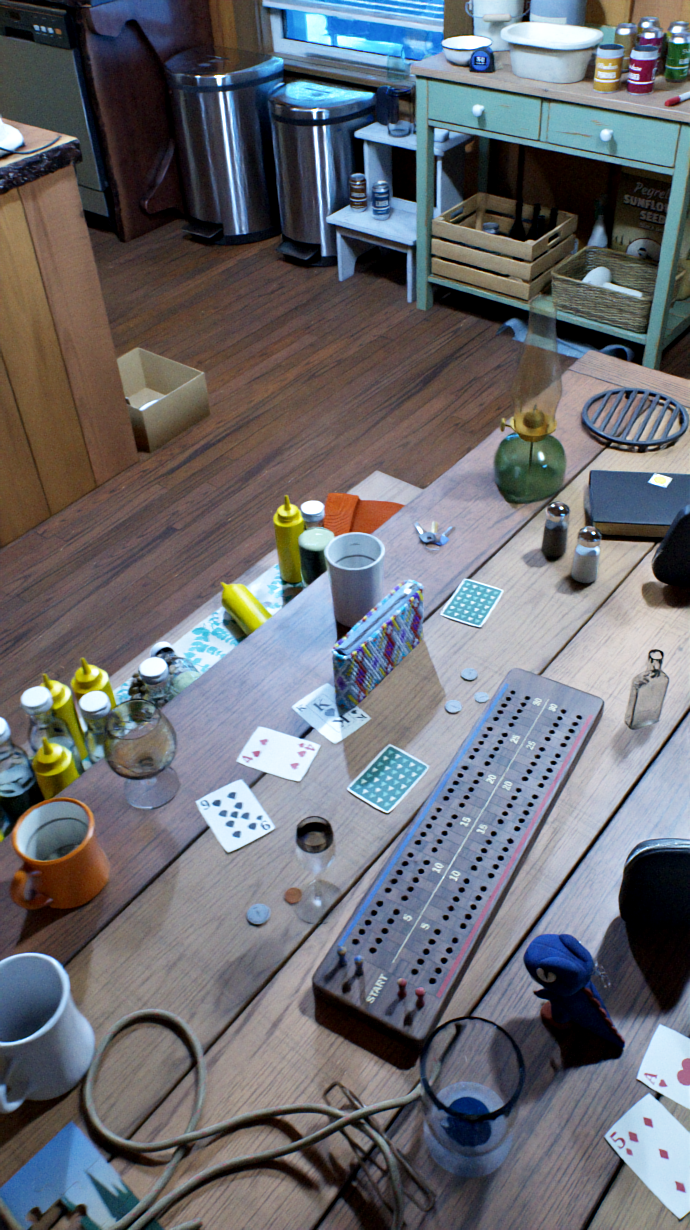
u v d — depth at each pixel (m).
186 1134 0.918
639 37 3.053
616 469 1.669
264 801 1.206
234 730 1.288
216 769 1.243
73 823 1.128
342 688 1.282
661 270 3.084
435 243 3.556
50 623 2.582
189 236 4.346
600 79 2.903
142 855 1.157
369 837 1.162
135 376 3.363
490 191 3.767
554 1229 0.864
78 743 1.631
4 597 2.664
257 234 4.249
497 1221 0.870
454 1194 0.887
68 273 2.628
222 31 4.181
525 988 1.022
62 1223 0.883
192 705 1.323
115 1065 0.982
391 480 2.205
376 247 4.143
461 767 1.200
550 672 1.340
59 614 2.606
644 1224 0.864
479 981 1.029
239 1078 0.968
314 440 3.149
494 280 3.489
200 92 3.855
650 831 1.153
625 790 1.195
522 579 1.479
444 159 3.610
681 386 1.849
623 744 1.246
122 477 3.044
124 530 2.854
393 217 3.771
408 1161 0.902
